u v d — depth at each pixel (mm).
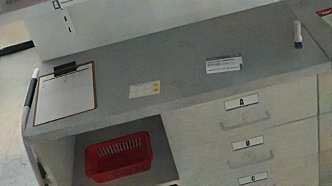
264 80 1382
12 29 3899
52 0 1416
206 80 1439
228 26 1688
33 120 1481
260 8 1746
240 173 1642
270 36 1562
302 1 1714
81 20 1732
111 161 1796
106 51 1755
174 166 1695
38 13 1437
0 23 1443
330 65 1376
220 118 1481
